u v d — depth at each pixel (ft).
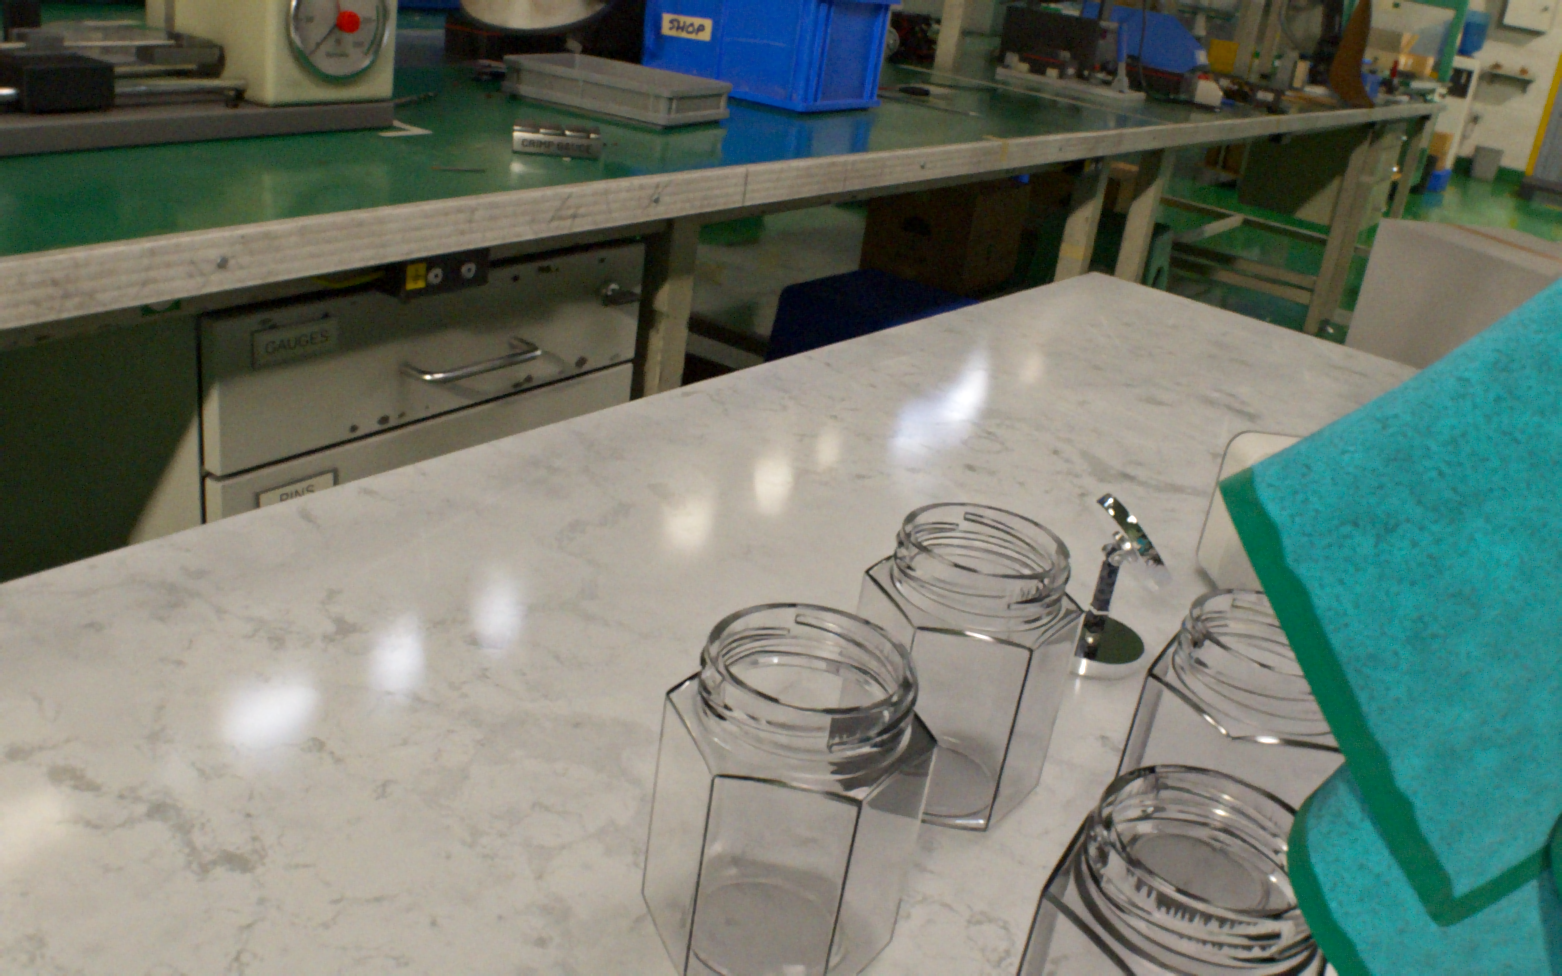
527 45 5.221
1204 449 2.895
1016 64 8.077
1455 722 0.753
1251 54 13.230
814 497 2.344
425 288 2.798
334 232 2.479
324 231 2.458
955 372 3.159
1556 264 5.555
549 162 3.268
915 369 3.135
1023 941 1.342
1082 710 1.791
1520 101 34.879
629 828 1.428
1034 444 2.765
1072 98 7.204
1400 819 0.784
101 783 1.355
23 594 1.670
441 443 3.189
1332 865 0.844
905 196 13.278
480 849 1.359
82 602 1.676
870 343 3.283
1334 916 0.846
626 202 3.187
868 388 2.953
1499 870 0.800
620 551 2.044
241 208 2.449
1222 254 14.840
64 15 4.923
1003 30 8.708
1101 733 1.742
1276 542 0.763
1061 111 6.396
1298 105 10.062
